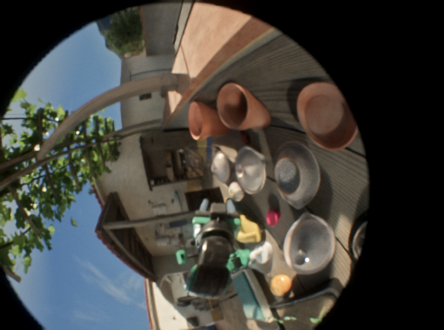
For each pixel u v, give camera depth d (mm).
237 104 151
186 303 100
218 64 59
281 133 103
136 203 3453
